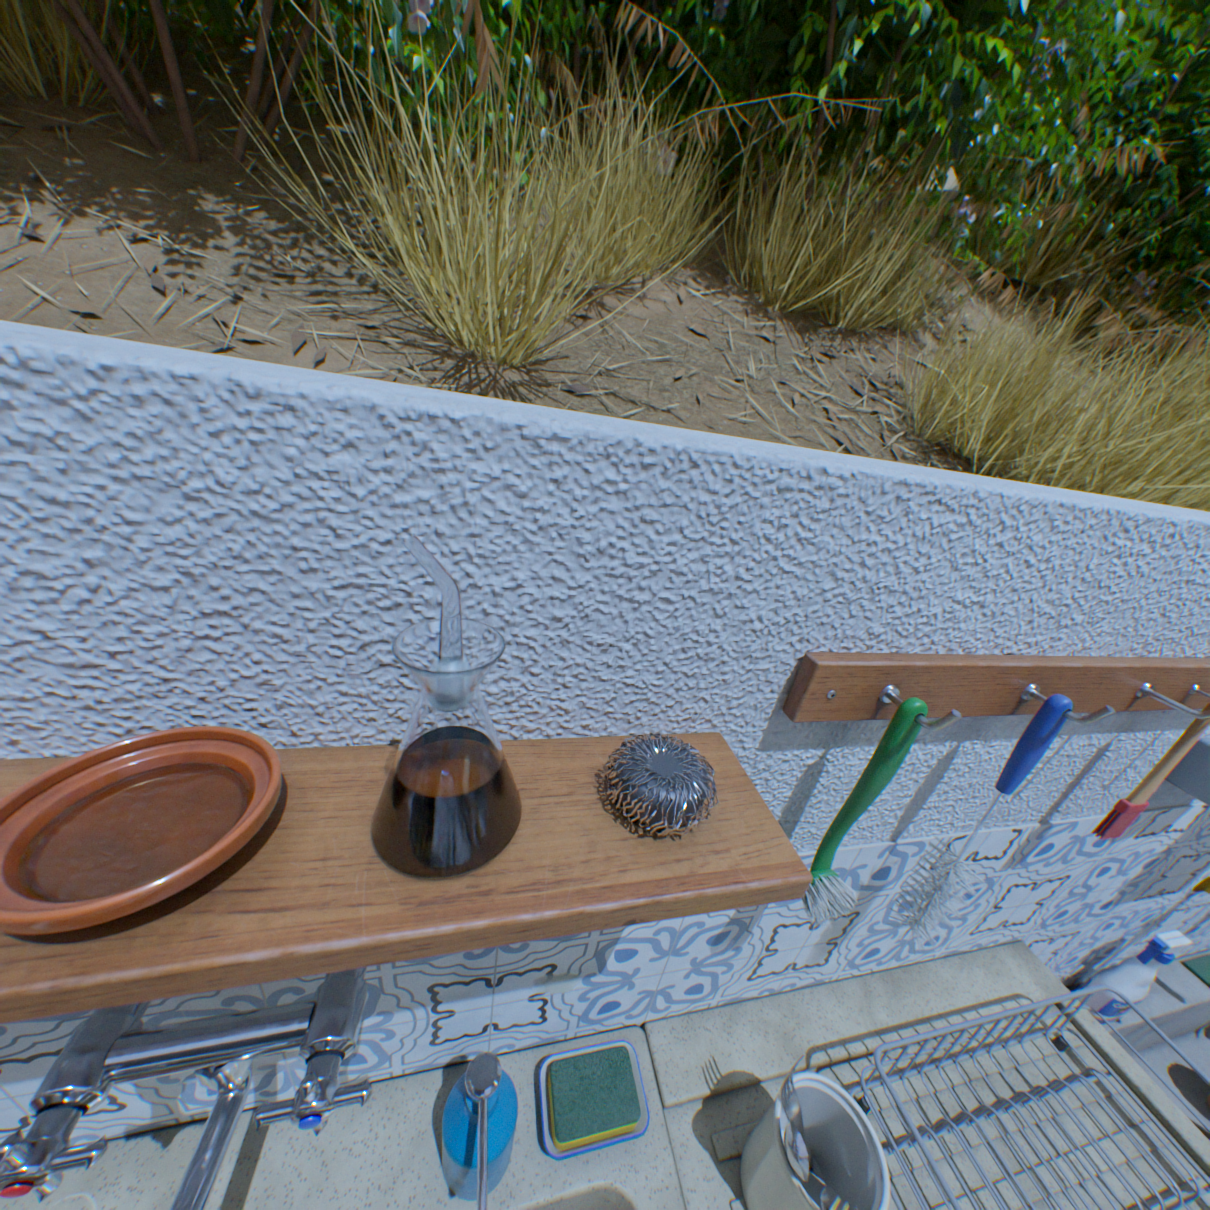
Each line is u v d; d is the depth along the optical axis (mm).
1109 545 386
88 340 237
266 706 282
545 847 262
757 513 297
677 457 268
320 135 1372
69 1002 182
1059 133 1539
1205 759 588
